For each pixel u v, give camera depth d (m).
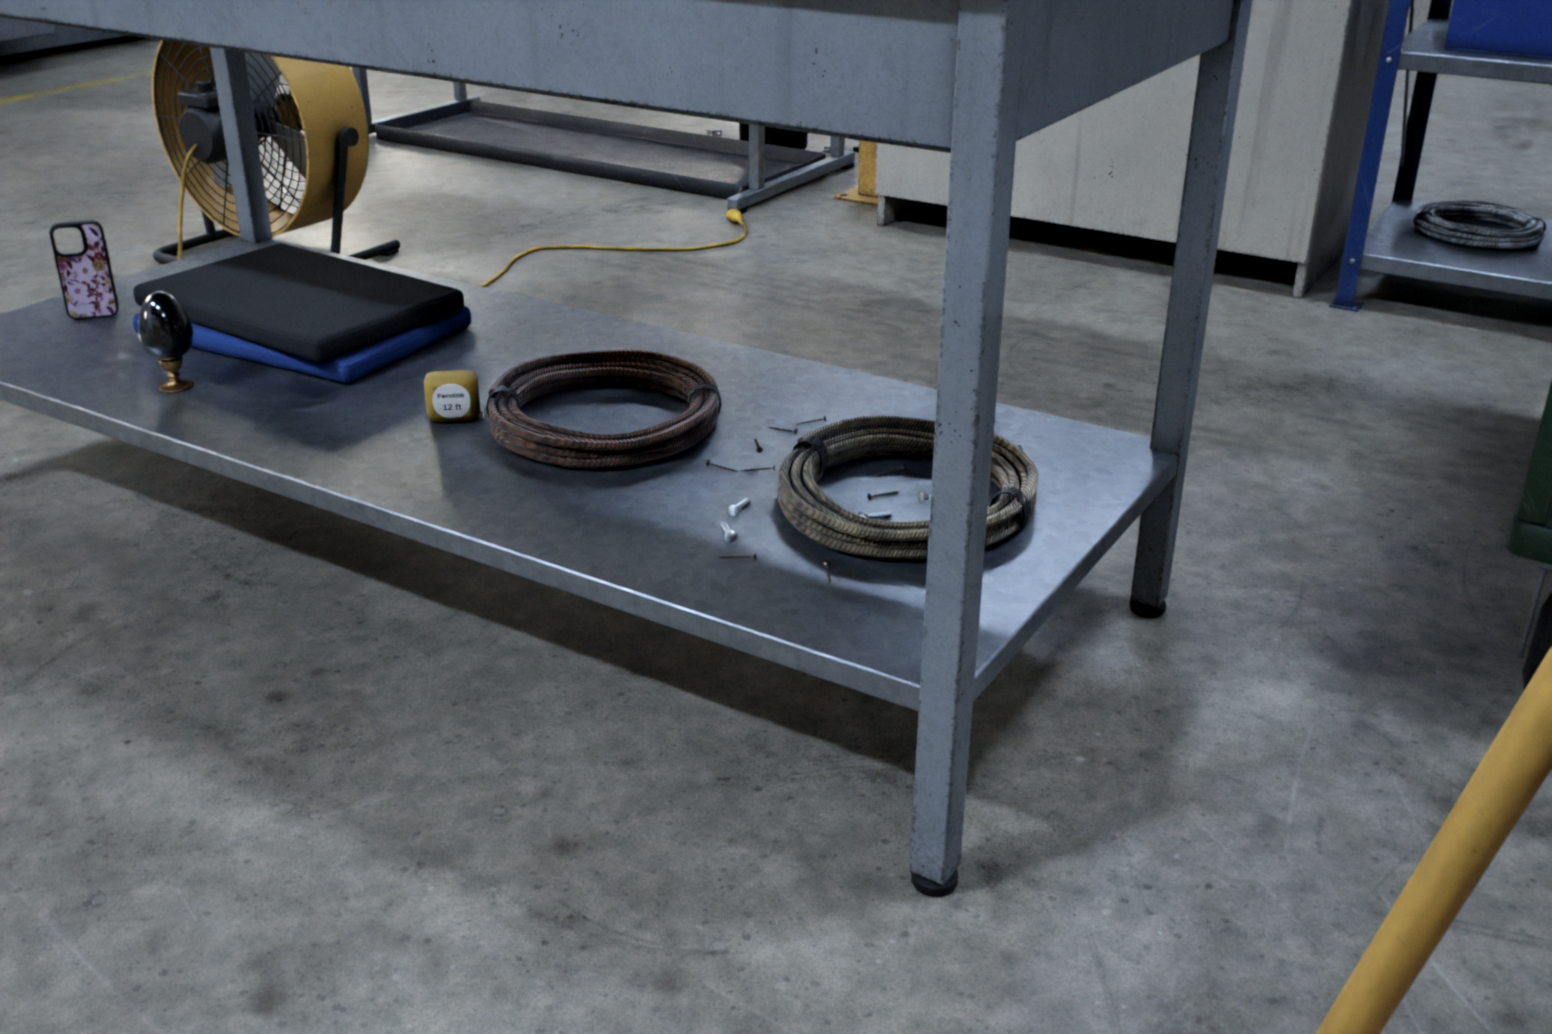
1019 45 1.140
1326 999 1.374
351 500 1.748
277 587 2.040
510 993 1.374
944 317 1.232
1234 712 1.786
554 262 3.353
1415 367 2.806
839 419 1.963
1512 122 4.714
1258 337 2.946
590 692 1.816
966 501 1.290
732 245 3.478
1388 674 1.863
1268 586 2.059
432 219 3.657
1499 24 2.818
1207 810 1.619
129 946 1.425
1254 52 3.004
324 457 1.847
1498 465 2.417
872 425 1.855
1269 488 2.336
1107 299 3.147
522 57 1.373
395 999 1.367
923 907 1.480
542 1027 1.338
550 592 2.032
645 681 1.838
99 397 2.014
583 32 1.326
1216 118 1.685
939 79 1.164
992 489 1.778
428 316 2.167
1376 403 2.647
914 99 1.182
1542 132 4.590
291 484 1.798
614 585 1.568
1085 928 1.455
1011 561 1.619
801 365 2.136
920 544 1.604
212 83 3.170
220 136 3.111
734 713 1.778
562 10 1.329
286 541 2.159
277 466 1.823
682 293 3.166
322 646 1.906
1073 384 2.719
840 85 1.212
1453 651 1.912
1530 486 1.681
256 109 3.129
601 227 3.604
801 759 1.697
